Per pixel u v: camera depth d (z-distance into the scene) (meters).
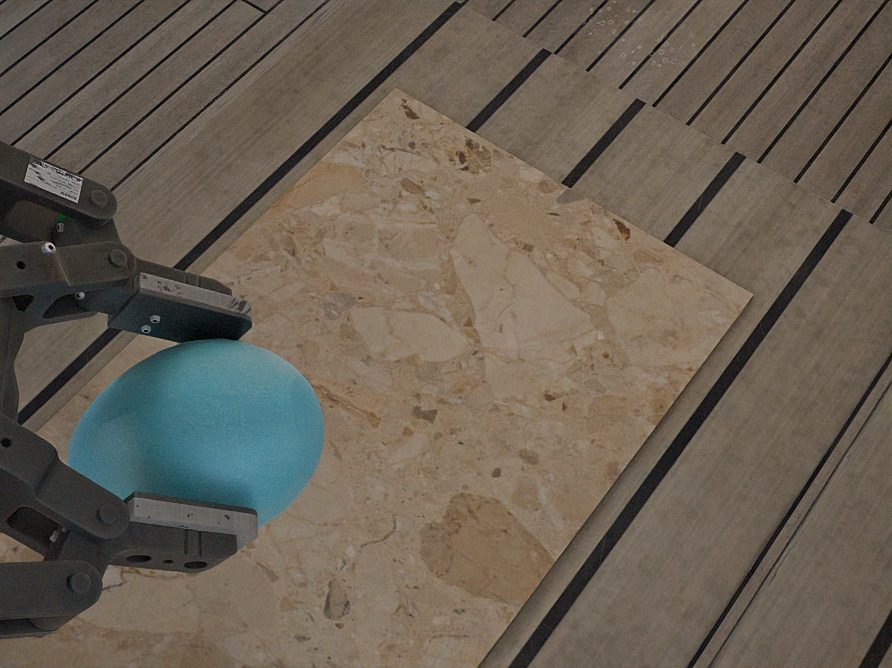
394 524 0.414
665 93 1.503
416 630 0.394
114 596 0.401
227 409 0.311
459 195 0.490
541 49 0.537
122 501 0.285
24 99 1.507
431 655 0.390
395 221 0.483
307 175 0.496
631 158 0.503
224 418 0.310
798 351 0.452
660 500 0.421
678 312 0.459
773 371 0.448
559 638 0.395
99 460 0.319
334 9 0.592
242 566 0.407
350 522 0.415
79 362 0.453
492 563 0.406
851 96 1.498
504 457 0.427
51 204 0.313
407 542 0.411
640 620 0.398
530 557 0.407
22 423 0.439
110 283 0.313
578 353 0.450
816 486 1.218
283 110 0.519
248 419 0.312
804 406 0.440
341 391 0.442
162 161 0.541
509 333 0.455
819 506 0.419
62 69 1.534
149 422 0.312
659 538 0.413
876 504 0.419
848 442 1.244
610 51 1.542
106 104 1.501
